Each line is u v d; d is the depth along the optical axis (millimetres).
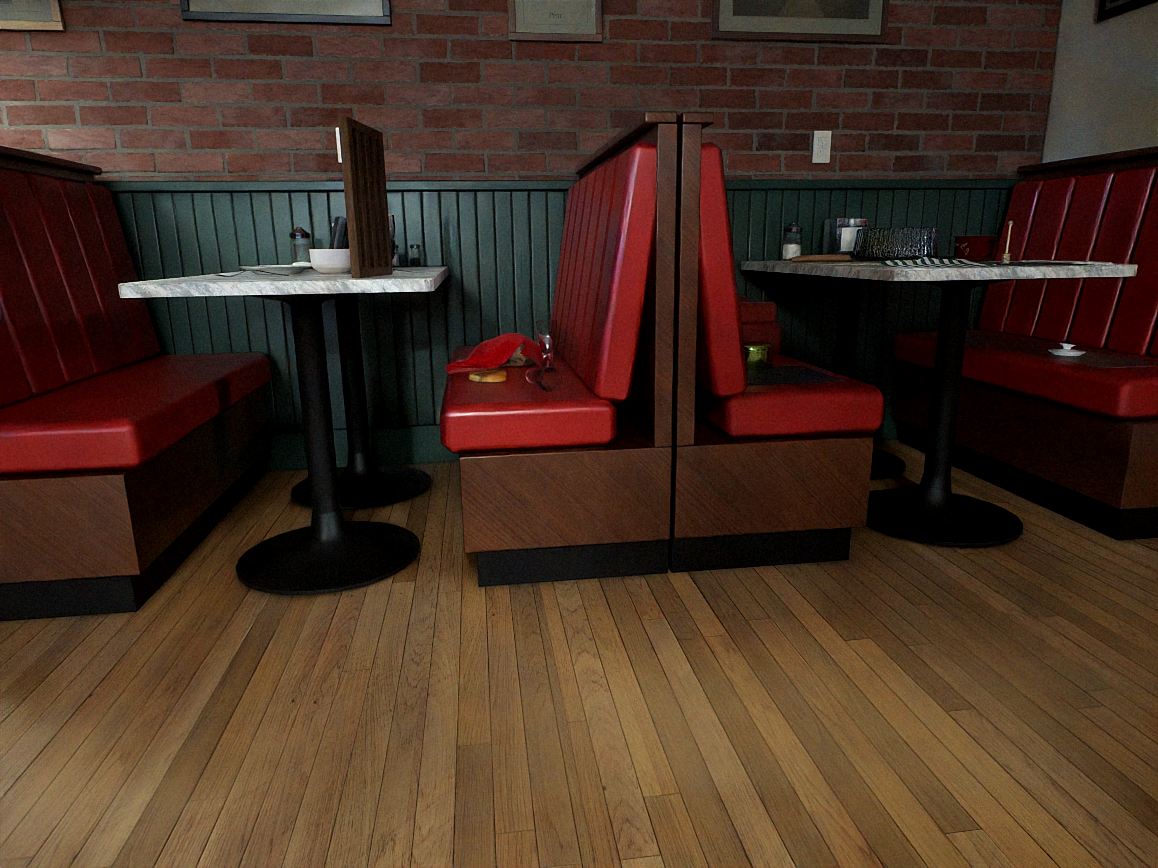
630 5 2635
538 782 1162
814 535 1929
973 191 2955
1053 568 1895
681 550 1887
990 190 2963
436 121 2638
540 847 1036
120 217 2561
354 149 1658
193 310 2664
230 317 2687
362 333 2764
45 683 1450
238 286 1596
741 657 1506
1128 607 1690
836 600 1742
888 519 2173
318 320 1853
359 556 1937
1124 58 2583
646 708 1344
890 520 2166
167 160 2551
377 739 1270
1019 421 2375
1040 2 2826
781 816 1086
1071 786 1138
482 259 2759
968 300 2063
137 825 1086
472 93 2632
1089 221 2538
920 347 2818
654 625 1638
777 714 1322
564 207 2756
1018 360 2331
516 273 2788
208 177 2581
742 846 1035
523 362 2235
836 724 1292
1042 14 2841
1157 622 1622
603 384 1749
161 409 1785
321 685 1430
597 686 1414
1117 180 2445
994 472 2546
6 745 1269
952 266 1862
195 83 2508
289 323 2720
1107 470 2049
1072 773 1165
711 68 2722
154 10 2443
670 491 1823
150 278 2620
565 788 1149
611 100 2700
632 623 1648
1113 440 2025
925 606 1706
